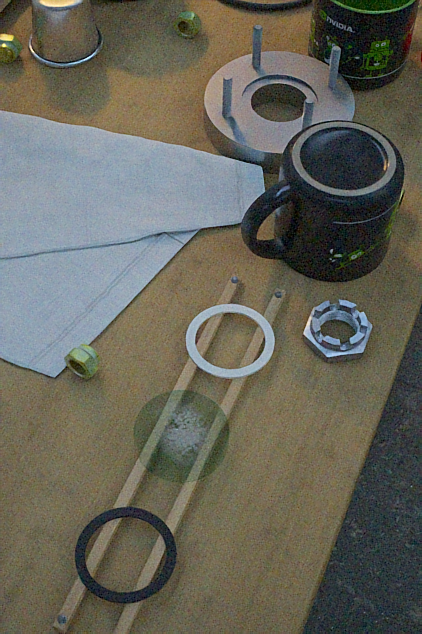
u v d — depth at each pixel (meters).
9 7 0.987
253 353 0.739
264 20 0.979
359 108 0.906
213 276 0.790
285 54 0.911
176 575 0.644
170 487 0.681
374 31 0.859
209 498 0.677
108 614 0.628
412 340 1.732
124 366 0.739
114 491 0.679
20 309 0.765
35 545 0.655
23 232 0.808
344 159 0.745
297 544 0.658
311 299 0.778
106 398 0.722
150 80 0.925
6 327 0.754
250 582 0.642
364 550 1.503
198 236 0.814
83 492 0.678
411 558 1.496
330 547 0.658
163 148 0.849
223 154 0.867
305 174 0.730
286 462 0.694
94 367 0.720
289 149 0.748
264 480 0.685
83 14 0.908
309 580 0.643
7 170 0.846
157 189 0.835
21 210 0.821
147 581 0.634
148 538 0.659
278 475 0.688
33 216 0.817
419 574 1.481
